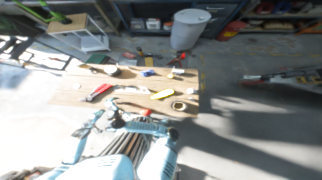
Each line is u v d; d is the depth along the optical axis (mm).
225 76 1550
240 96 1402
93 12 1930
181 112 651
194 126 1273
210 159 1119
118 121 380
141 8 1759
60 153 1233
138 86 749
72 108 1475
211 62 1677
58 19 1226
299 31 1856
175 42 1595
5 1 1394
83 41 1753
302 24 1752
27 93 1632
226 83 1499
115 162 376
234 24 1488
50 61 1535
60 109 1480
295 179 1009
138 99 707
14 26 1850
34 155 1241
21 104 1553
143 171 311
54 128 1367
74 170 360
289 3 1364
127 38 2055
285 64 1577
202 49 1810
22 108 1523
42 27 2108
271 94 1389
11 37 996
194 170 1087
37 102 1552
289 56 1636
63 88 783
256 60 1641
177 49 1794
